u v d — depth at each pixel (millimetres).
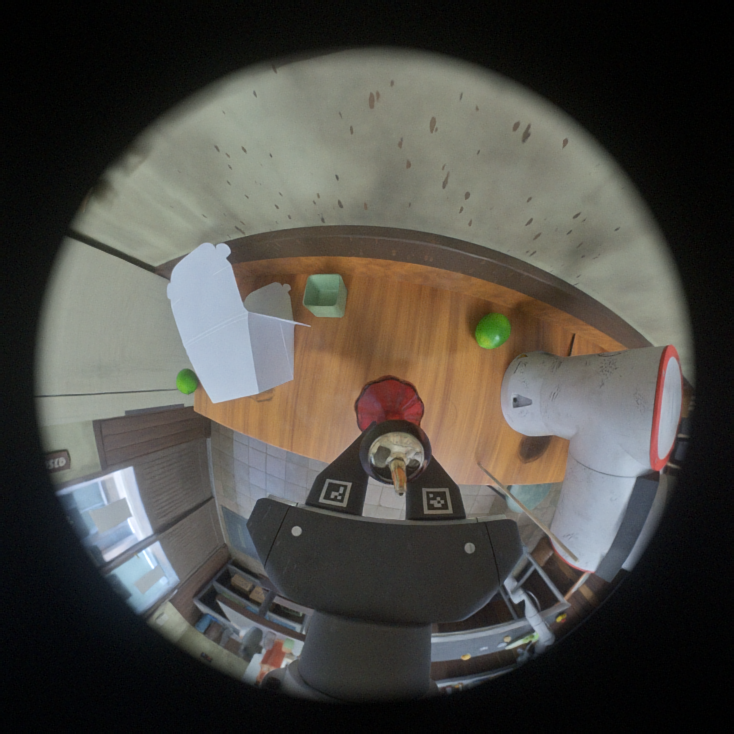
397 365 263
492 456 242
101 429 392
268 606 508
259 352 187
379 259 214
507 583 575
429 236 161
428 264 199
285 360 254
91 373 126
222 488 1349
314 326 278
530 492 502
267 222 166
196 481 1189
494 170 67
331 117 50
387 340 265
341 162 90
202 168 69
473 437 248
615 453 64
